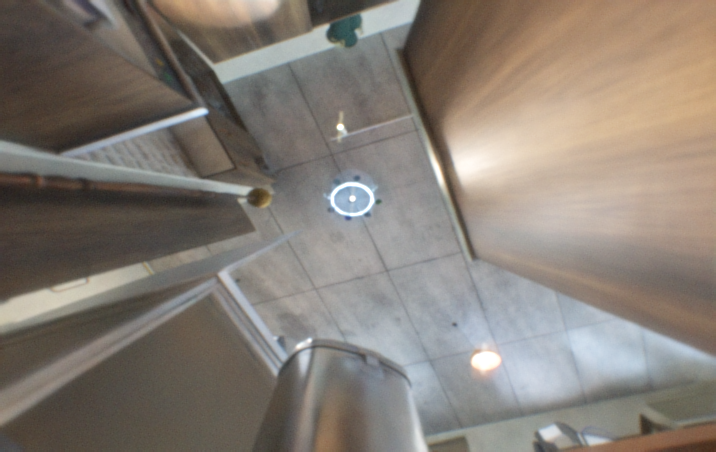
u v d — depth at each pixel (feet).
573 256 1.274
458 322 9.952
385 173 8.256
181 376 2.160
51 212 2.277
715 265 0.751
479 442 10.888
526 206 1.441
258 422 2.319
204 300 1.776
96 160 2.518
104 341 1.020
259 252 2.732
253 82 7.473
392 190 8.419
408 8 6.508
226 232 5.008
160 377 2.162
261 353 1.940
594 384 10.893
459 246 9.011
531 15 0.926
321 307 9.739
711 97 0.610
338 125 7.825
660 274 0.912
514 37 1.031
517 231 1.638
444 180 2.306
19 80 1.362
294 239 8.921
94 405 2.254
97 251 2.502
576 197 1.099
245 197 4.583
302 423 1.098
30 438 2.374
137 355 2.094
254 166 5.181
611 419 10.374
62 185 1.669
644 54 0.688
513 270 1.923
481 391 10.997
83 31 1.209
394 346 10.285
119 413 2.283
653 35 0.655
